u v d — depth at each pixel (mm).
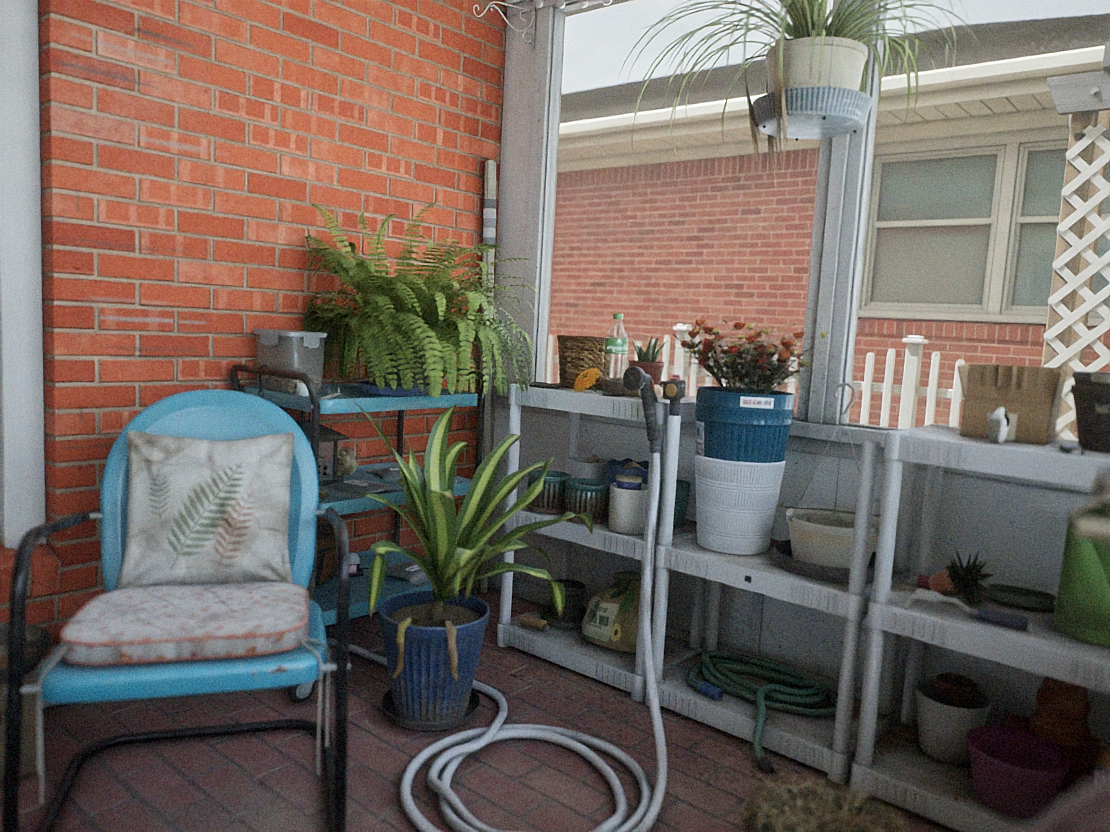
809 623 2526
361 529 2945
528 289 3189
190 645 1539
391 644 2177
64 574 2210
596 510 2560
